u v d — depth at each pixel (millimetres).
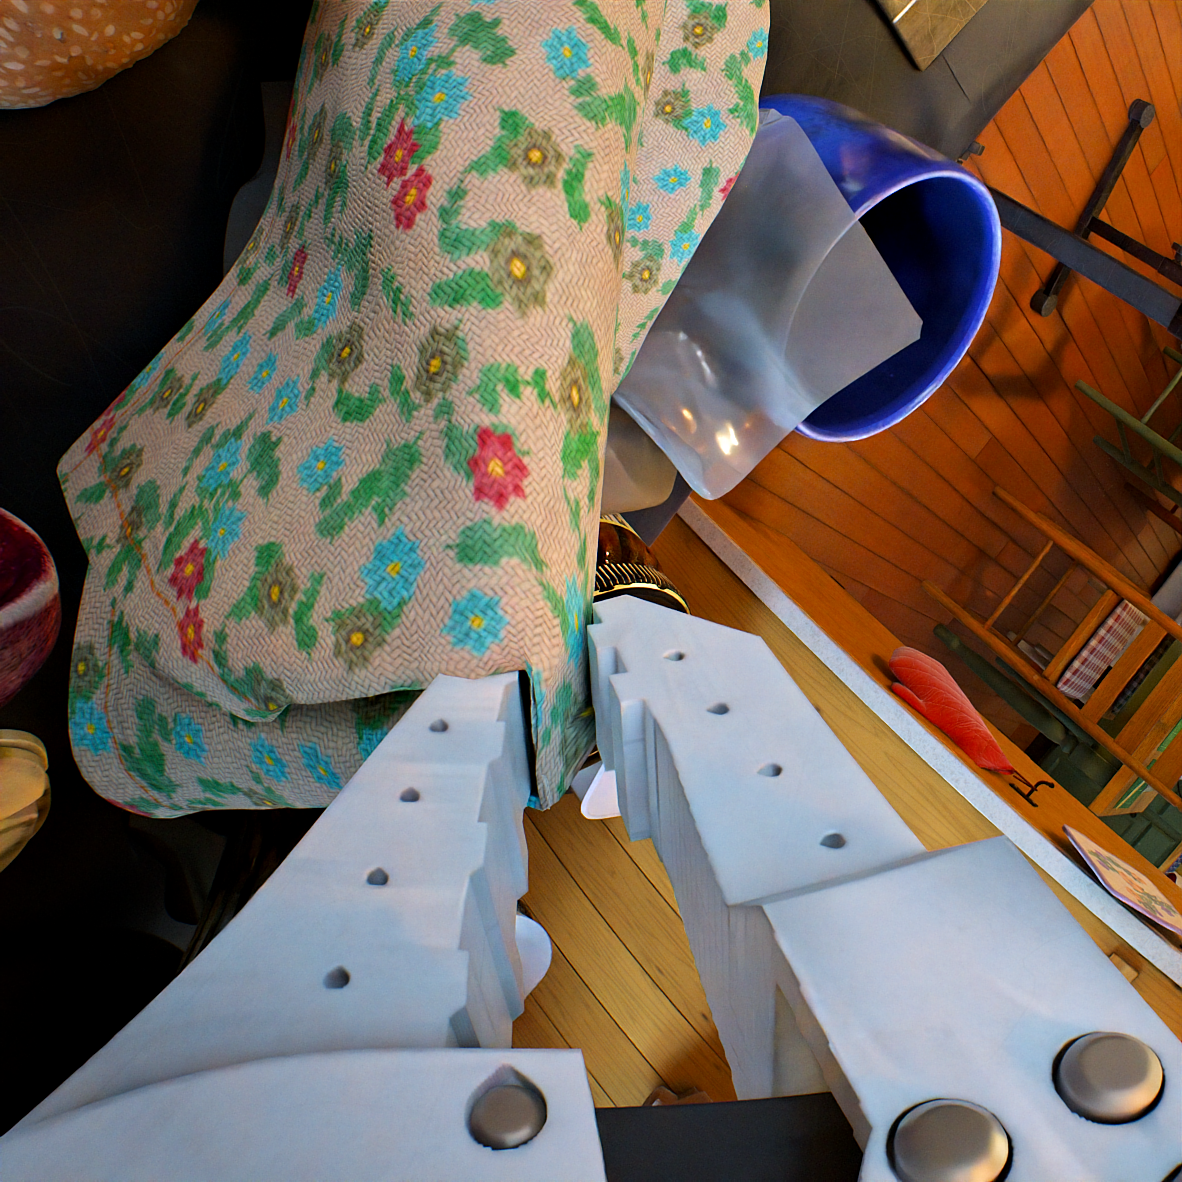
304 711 104
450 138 107
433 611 89
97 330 178
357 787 70
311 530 99
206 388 123
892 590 2688
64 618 204
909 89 340
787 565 1835
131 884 260
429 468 97
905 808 1416
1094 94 2073
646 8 134
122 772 113
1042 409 2735
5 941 242
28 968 225
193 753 109
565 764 97
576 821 1613
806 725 87
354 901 58
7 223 158
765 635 1591
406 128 109
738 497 1972
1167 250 2761
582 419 107
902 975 51
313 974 51
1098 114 2128
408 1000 51
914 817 1407
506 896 78
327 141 123
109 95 158
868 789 79
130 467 120
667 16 189
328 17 132
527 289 104
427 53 112
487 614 88
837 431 293
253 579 98
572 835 1607
